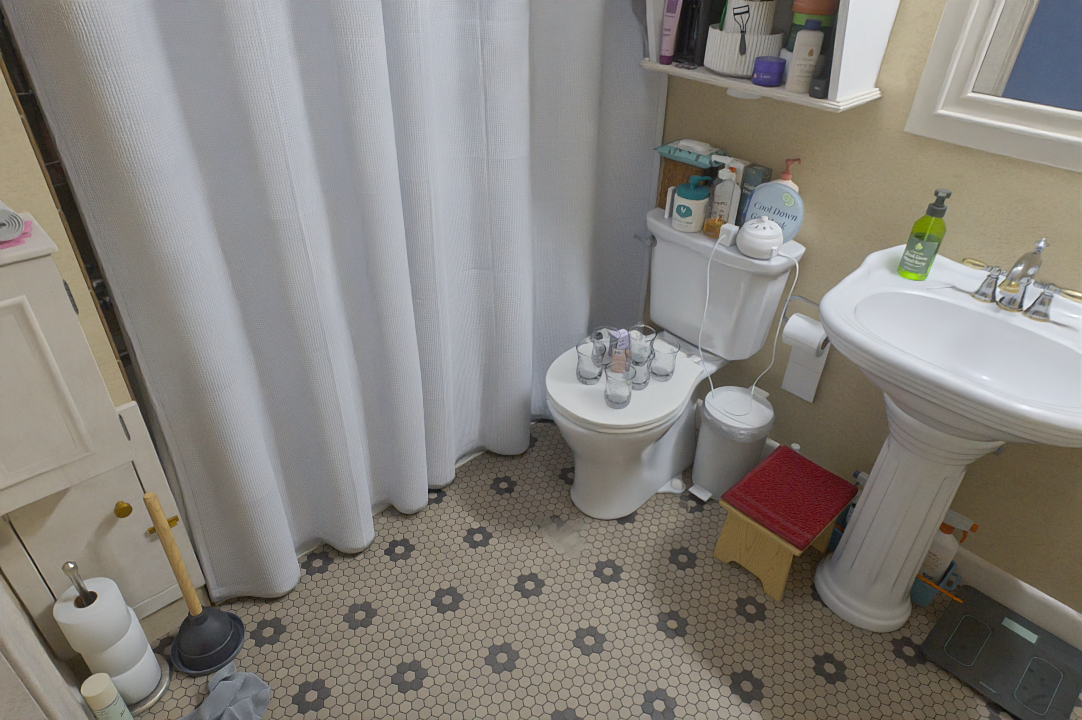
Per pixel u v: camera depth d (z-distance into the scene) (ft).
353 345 5.577
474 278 6.143
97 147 3.733
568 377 6.108
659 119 6.674
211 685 5.034
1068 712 5.158
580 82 5.823
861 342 4.360
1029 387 4.599
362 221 4.952
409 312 5.465
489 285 6.160
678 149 6.194
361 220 4.951
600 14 5.664
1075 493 5.243
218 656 5.286
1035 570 5.685
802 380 6.526
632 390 5.978
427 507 6.737
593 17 5.606
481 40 5.071
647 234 7.330
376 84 4.507
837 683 5.370
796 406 6.807
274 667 5.326
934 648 5.552
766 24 5.259
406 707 5.099
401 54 4.612
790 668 5.459
